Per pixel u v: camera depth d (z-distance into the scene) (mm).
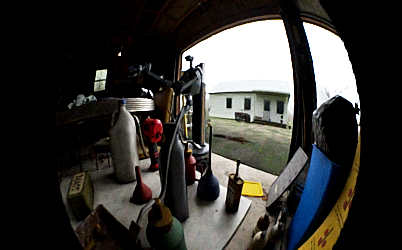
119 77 2616
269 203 760
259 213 729
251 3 820
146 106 557
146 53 3144
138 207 241
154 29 1614
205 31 1654
